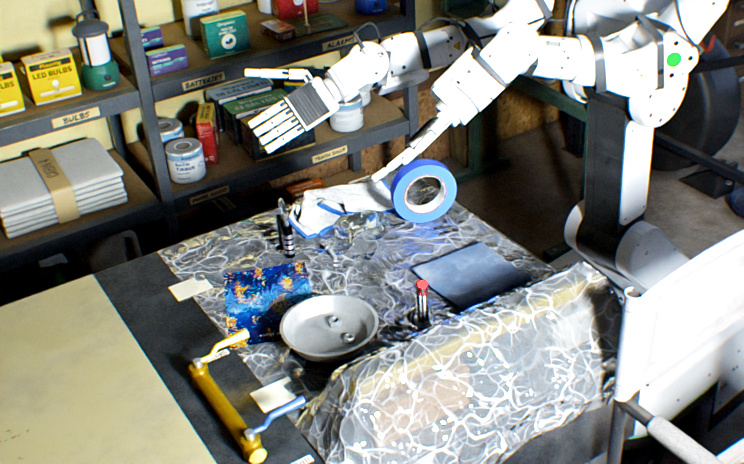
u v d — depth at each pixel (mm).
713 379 2295
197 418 1337
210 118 2812
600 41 1648
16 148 2861
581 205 2222
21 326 1512
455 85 1651
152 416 1317
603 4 1846
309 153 2903
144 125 2576
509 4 1853
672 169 3556
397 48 1833
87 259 2797
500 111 3890
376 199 1814
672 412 2206
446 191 1718
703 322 1442
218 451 1279
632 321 1285
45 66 2414
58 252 2586
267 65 2679
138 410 1329
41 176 2662
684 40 1617
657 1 1808
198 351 1464
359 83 1800
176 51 2576
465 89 1639
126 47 2706
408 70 1832
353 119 2990
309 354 1371
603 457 1587
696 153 3298
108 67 2493
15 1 2664
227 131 3009
